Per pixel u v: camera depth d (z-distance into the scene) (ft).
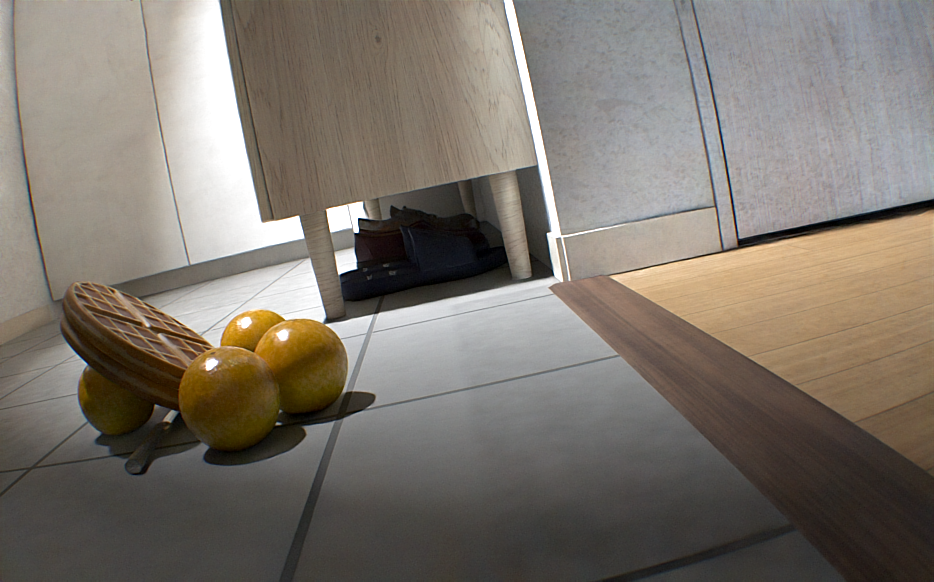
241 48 2.973
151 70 6.685
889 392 1.192
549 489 1.190
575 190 2.912
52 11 6.474
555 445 1.369
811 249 2.615
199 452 1.748
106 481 1.636
